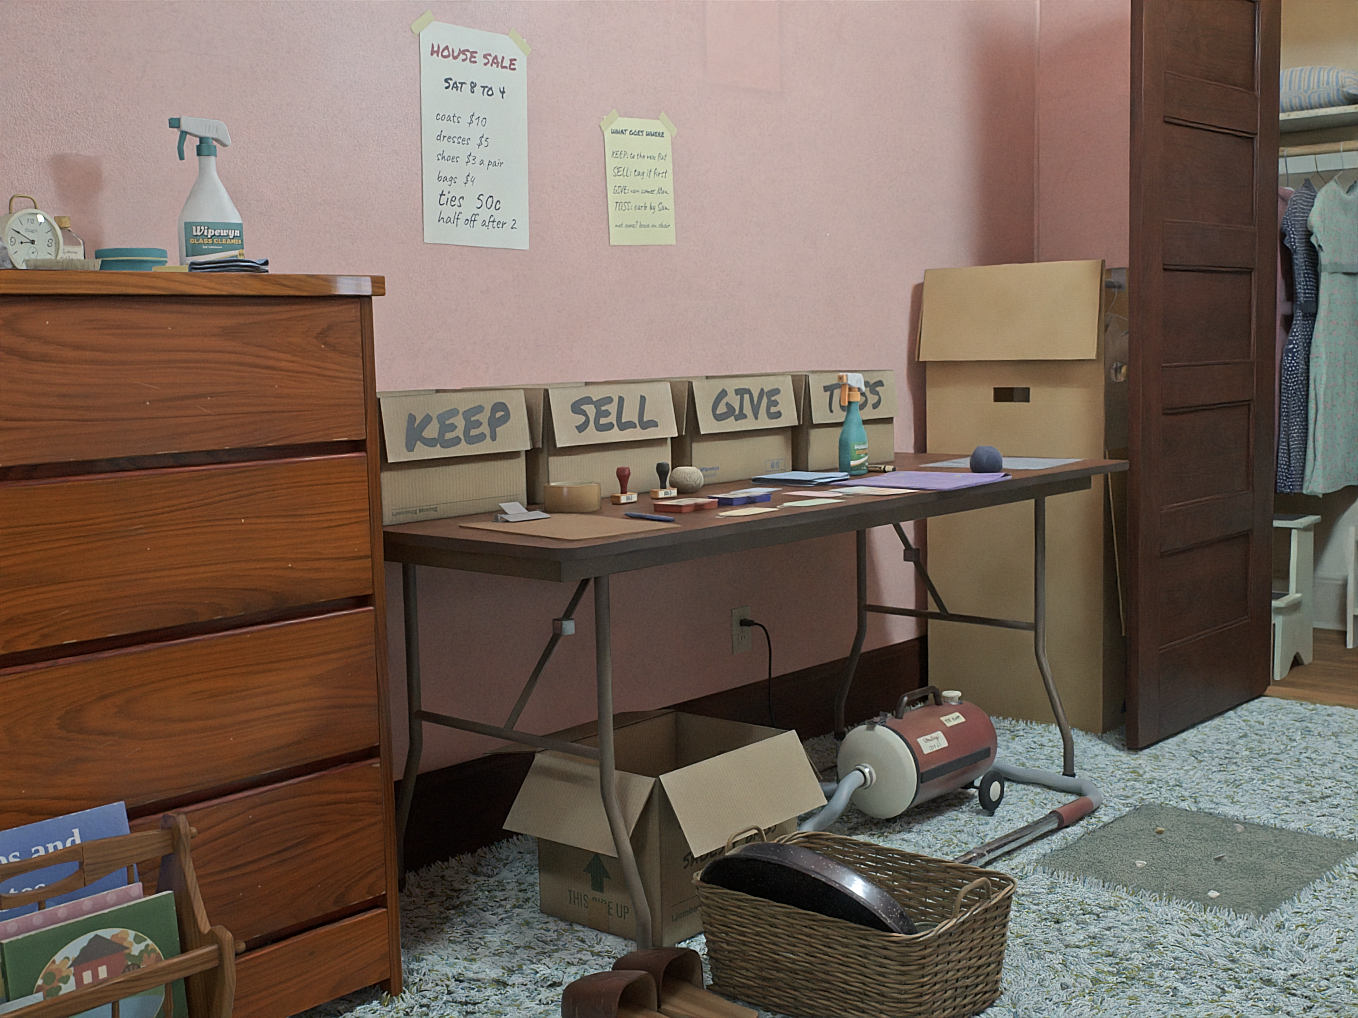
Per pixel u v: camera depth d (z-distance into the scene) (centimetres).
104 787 216.2
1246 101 418.7
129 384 215.7
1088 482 370.0
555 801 279.2
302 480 237.2
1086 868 309.2
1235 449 428.4
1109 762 385.5
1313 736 406.3
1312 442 495.8
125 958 200.9
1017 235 478.4
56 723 210.6
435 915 293.8
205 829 228.1
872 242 423.3
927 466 366.7
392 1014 250.3
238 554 229.7
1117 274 458.9
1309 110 501.0
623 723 308.1
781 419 347.5
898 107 428.9
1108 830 332.3
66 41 256.0
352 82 297.4
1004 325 414.2
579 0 339.4
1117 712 415.1
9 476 206.9
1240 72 417.8
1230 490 427.4
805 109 399.0
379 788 251.0
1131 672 391.1
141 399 217.2
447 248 316.4
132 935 201.7
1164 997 250.4
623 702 361.3
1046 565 415.5
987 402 422.8
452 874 315.5
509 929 285.0
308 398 237.2
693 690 379.1
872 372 374.4
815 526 292.7
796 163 397.5
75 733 212.7
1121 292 458.7
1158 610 395.9
